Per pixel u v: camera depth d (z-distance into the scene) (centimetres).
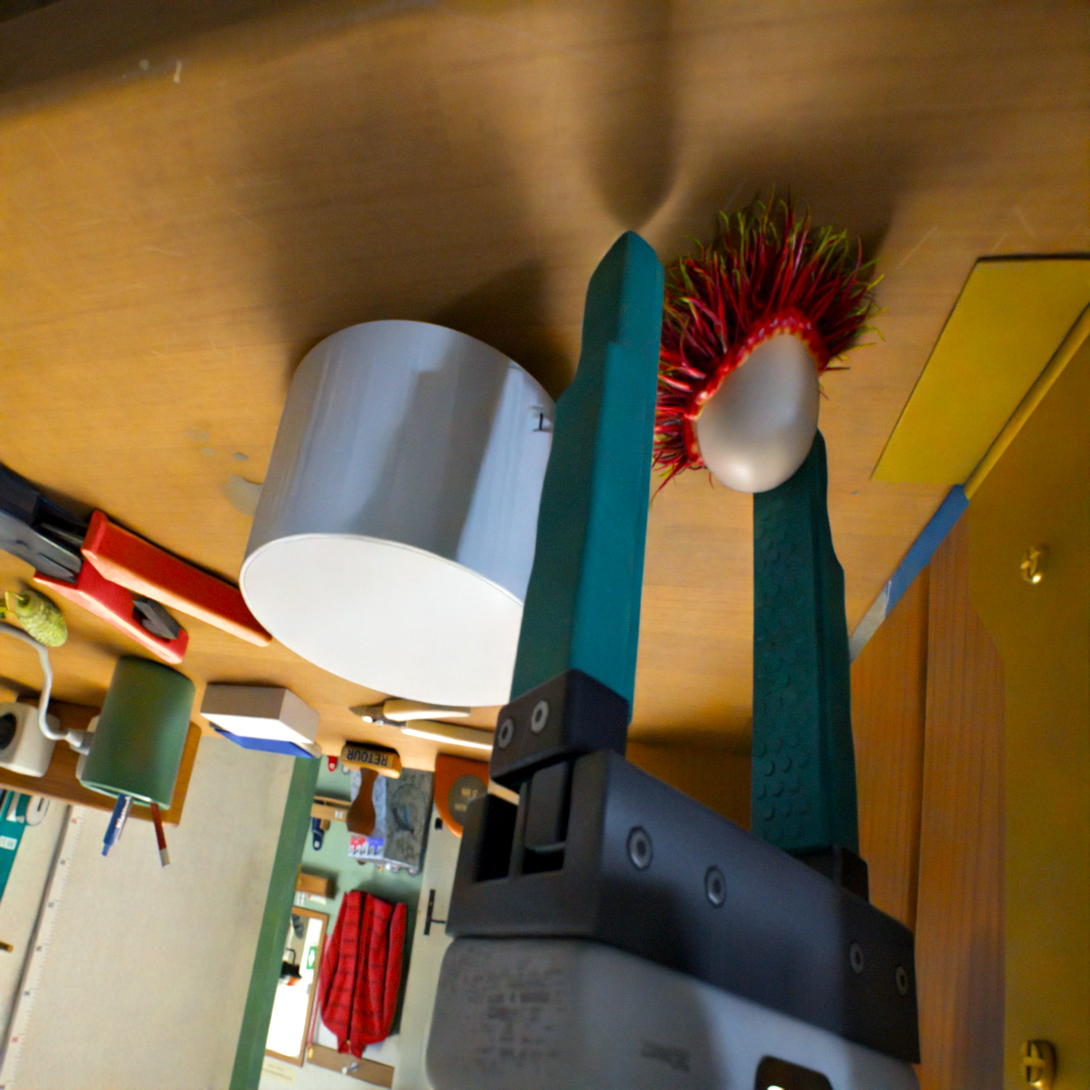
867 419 17.7
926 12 10.1
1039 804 13.1
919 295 14.3
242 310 18.9
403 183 14.6
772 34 10.8
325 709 55.8
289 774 282.3
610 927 7.3
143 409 24.0
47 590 43.5
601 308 13.3
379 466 15.6
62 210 16.8
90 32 14.5
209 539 32.3
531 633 10.8
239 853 262.3
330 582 17.1
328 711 56.1
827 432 18.5
